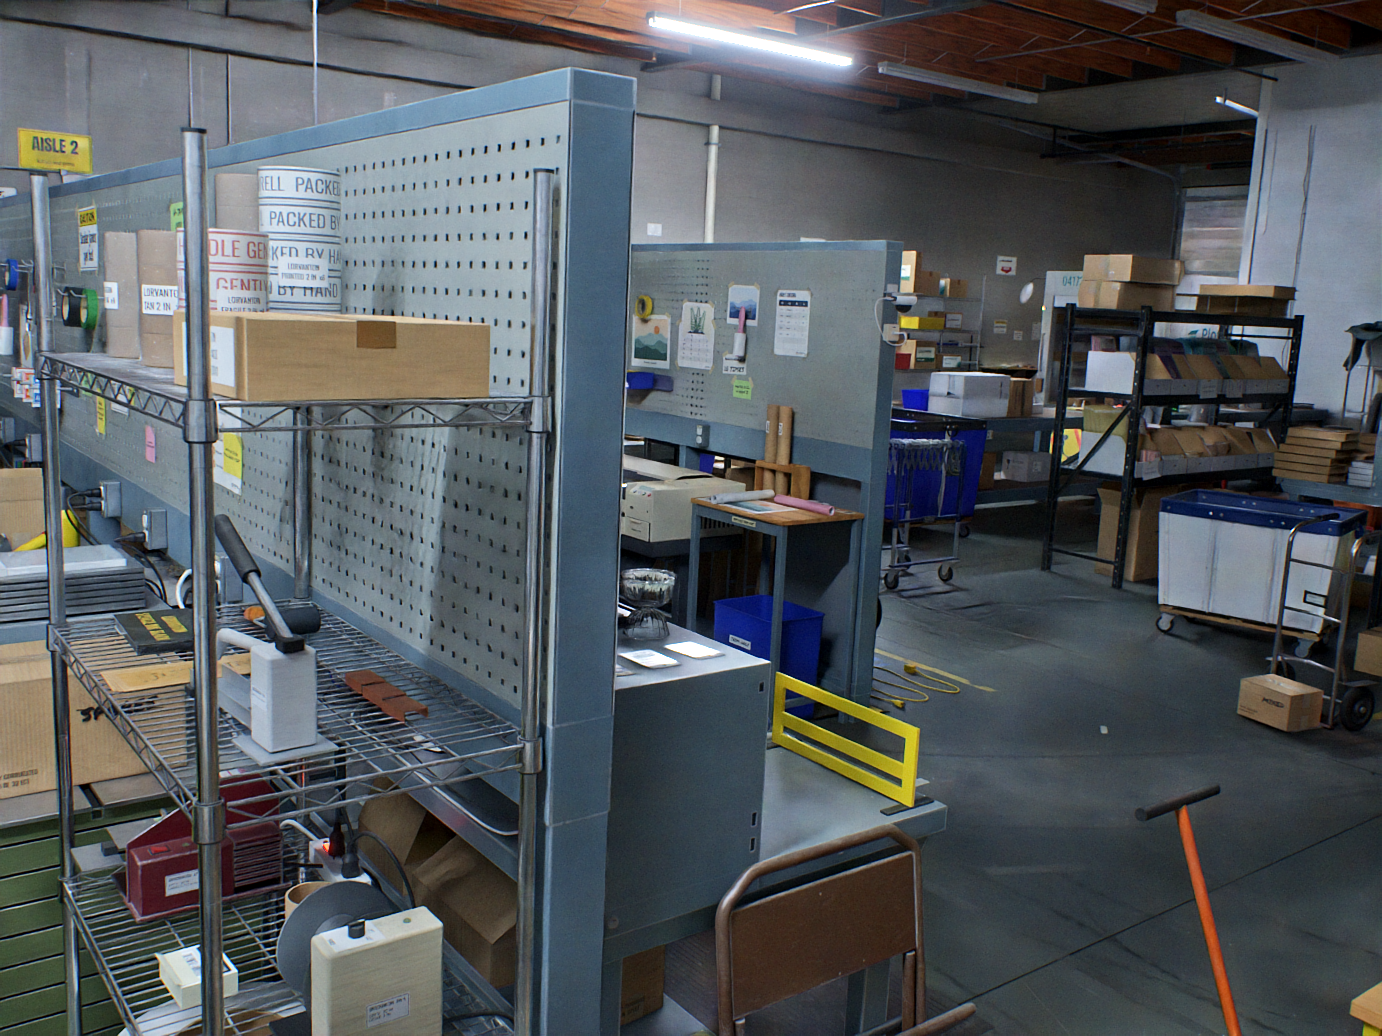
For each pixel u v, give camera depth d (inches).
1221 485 444.86
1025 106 669.21
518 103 62.60
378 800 128.89
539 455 61.43
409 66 508.94
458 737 73.01
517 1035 66.77
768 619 216.25
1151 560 332.95
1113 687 233.43
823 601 215.80
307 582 90.62
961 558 349.43
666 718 70.56
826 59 481.15
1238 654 261.02
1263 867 158.81
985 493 399.94
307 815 93.53
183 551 119.08
